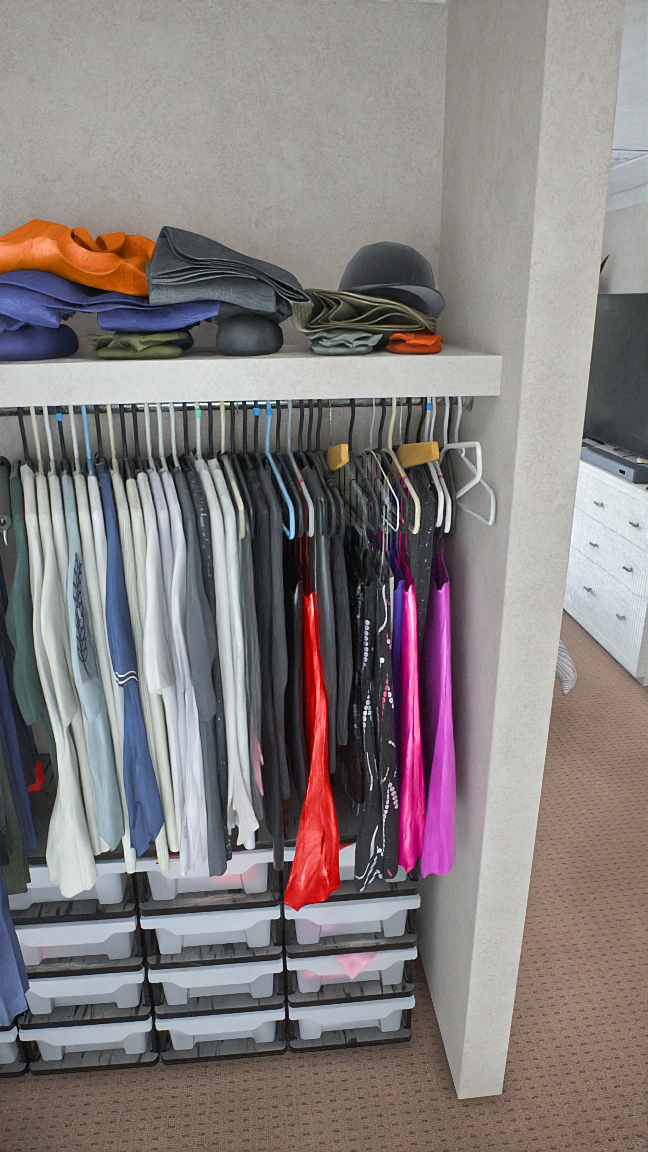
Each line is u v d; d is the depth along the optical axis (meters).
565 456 1.178
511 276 1.149
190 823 1.323
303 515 1.243
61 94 1.399
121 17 1.363
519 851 1.465
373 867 1.429
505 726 1.353
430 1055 1.836
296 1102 1.726
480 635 1.407
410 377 1.207
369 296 1.309
